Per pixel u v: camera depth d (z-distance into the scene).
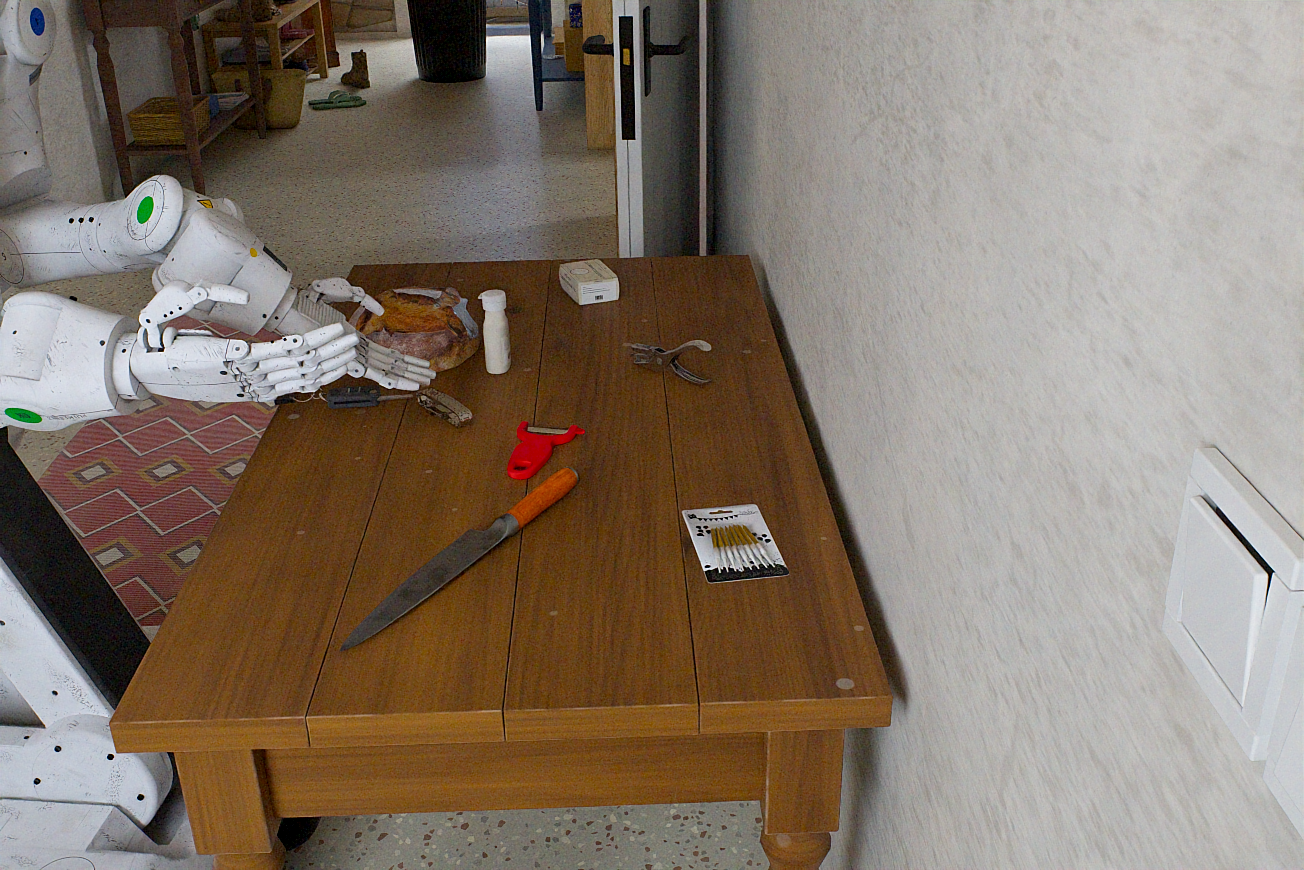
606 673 1.037
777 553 1.198
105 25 4.865
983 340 0.802
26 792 1.482
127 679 1.502
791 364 1.695
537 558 1.197
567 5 8.727
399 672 1.042
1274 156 0.441
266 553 1.211
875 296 1.133
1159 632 0.549
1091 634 0.630
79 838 1.415
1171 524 0.534
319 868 1.889
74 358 1.031
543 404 1.505
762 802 1.118
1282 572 0.425
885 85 1.064
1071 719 0.661
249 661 1.058
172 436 3.196
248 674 1.042
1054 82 0.658
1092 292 0.615
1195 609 0.490
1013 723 0.762
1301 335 0.427
